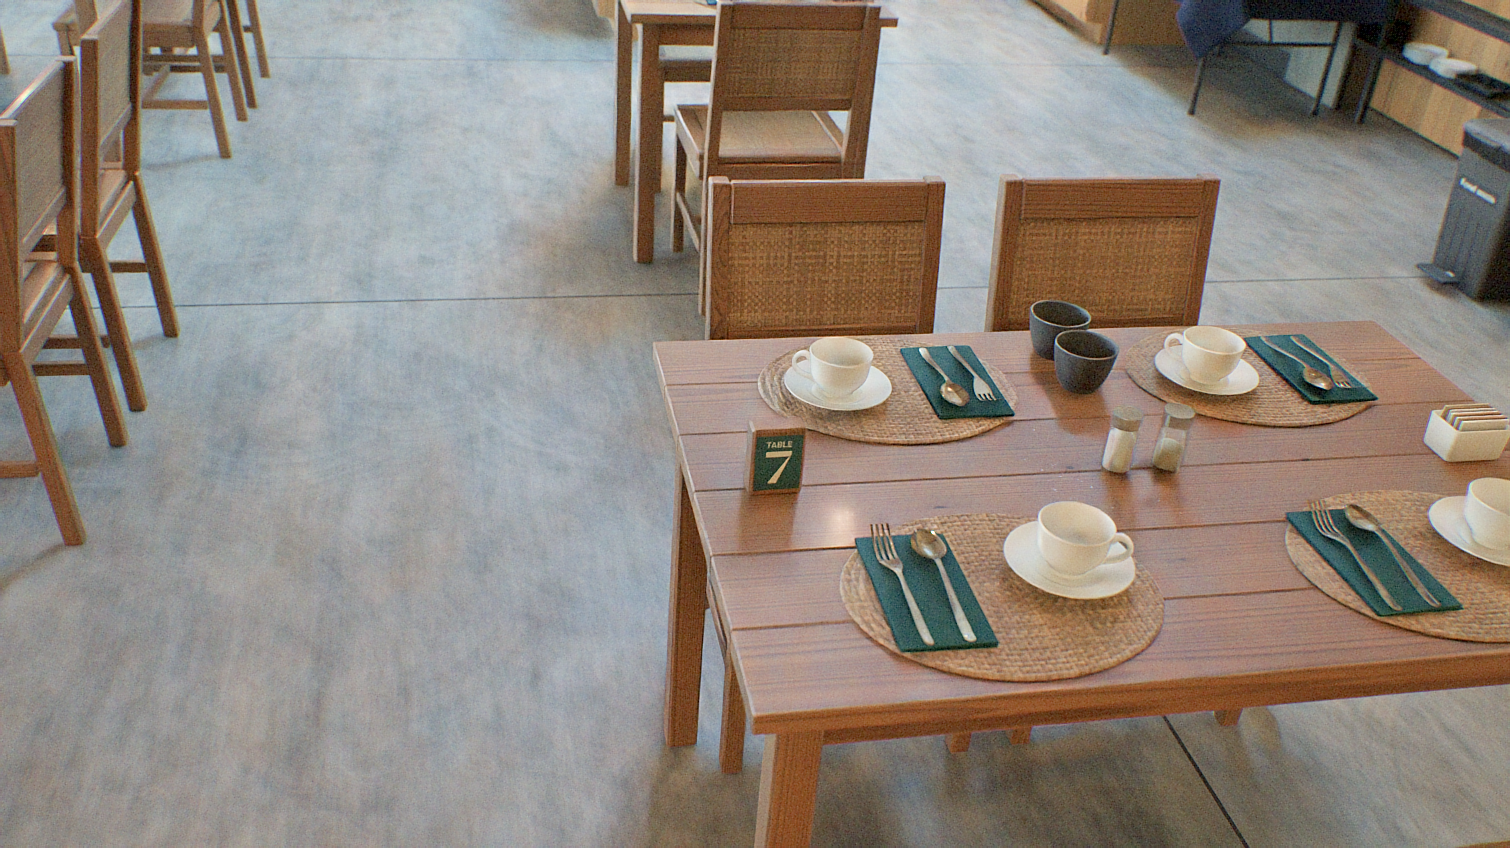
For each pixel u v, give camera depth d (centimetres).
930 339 206.8
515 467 304.9
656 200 447.7
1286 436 188.1
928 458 177.2
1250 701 153.0
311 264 388.9
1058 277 243.8
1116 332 213.1
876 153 501.1
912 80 584.7
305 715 234.0
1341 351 212.3
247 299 367.5
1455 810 232.0
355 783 221.5
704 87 557.3
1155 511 169.8
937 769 232.5
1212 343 200.4
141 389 314.1
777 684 137.8
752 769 229.8
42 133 251.2
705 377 192.1
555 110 520.1
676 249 411.9
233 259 388.5
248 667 243.4
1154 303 249.3
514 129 498.6
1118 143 529.0
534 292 382.5
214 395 323.4
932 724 145.5
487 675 245.6
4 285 240.7
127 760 222.6
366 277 383.9
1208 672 143.7
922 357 198.7
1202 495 173.7
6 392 318.6
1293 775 236.7
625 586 270.5
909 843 218.0
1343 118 576.9
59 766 220.6
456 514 287.9
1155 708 150.7
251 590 262.0
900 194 231.0
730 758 226.7
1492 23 513.6
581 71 565.5
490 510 290.0
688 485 170.9
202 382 328.3
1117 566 155.7
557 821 217.3
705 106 392.1
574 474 304.0
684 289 390.4
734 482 169.4
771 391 188.6
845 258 234.1
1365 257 444.2
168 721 230.8
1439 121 548.0
